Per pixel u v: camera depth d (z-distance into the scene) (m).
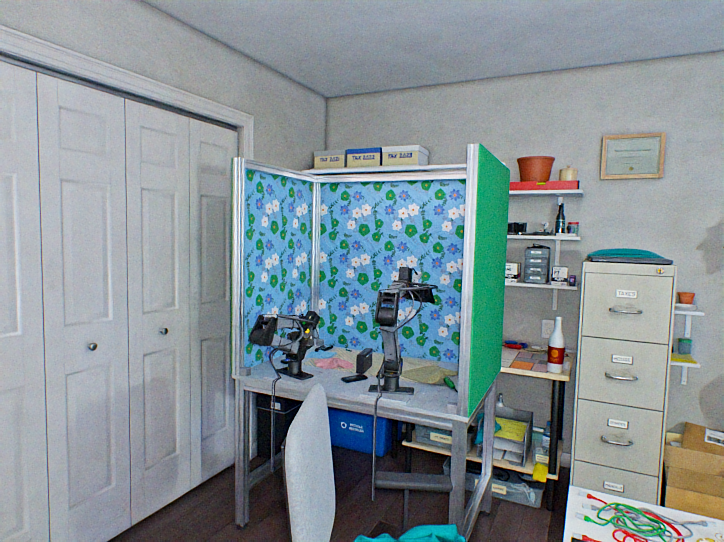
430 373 2.318
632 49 2.542
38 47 1.746
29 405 1.825
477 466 2.786
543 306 3.004
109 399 2.138
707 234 2.610
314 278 2.817
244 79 2.765
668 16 2.159
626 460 2.232
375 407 1.889
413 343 2.620
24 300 1.788
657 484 2.182
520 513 2.478
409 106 3.312
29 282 1.801
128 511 2.251
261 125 2.925
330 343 2.844
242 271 2.206
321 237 2.826
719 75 2.545
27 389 1.815
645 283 2.155
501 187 2.145
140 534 2.236
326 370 2.337
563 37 2.411
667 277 2.117
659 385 2.155
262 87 2.914
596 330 2.255
